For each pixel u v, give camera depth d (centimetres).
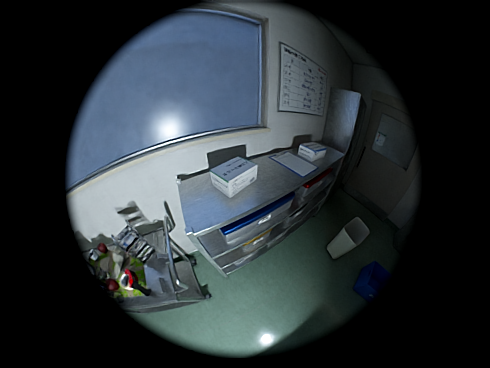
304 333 39.3
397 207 97.3
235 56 50.4
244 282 97.6
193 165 69.4
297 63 61.6
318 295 73.0
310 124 109.7
